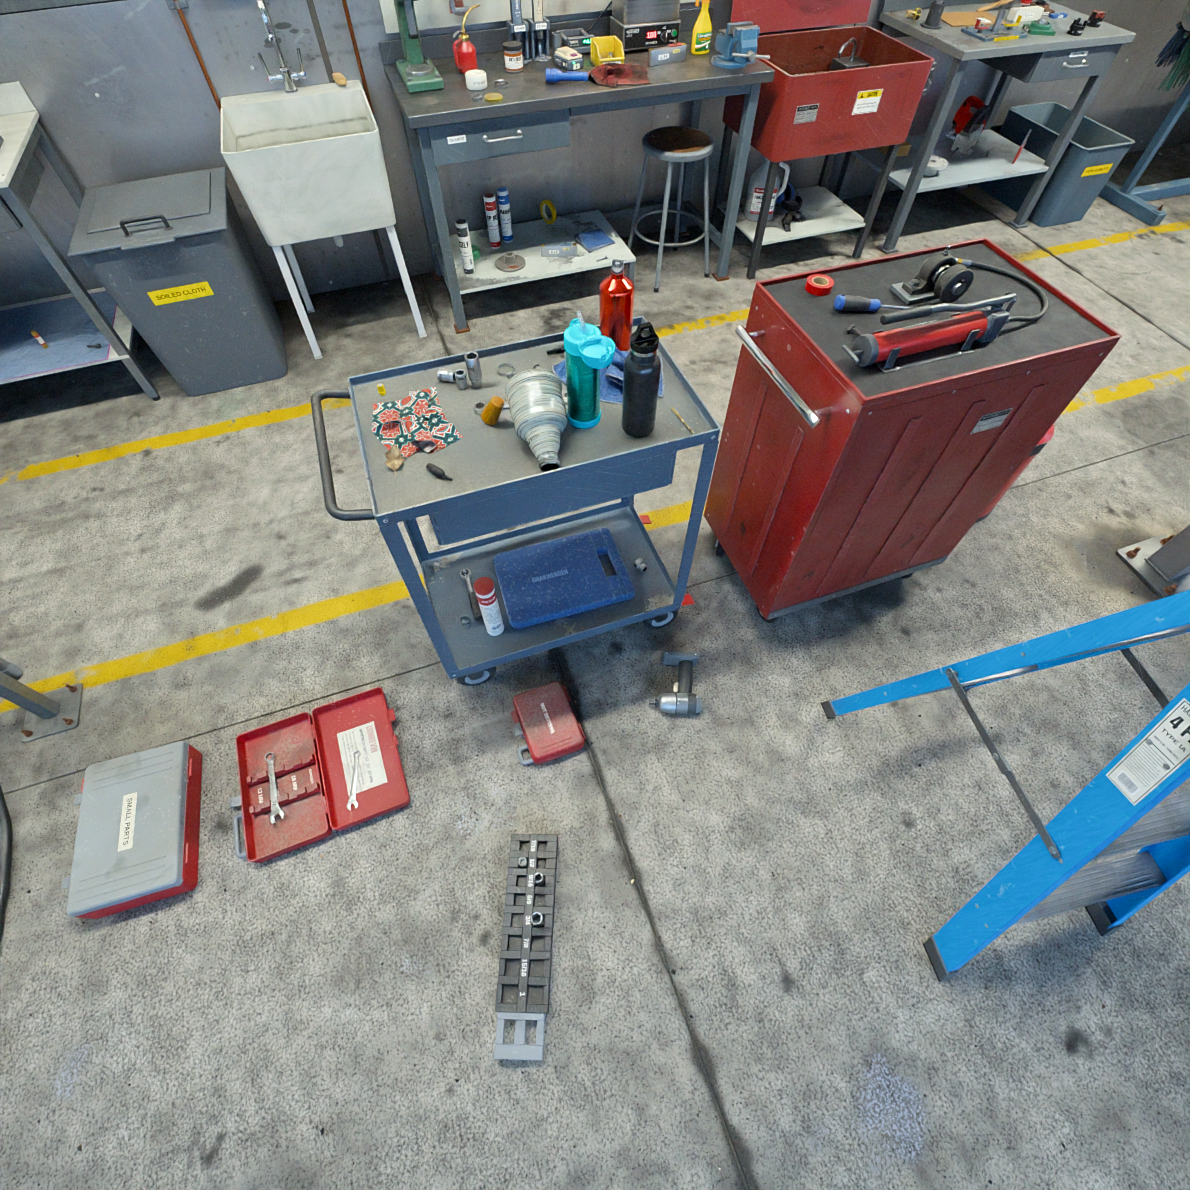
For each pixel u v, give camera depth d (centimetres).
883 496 152.7
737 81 244.3
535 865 157.3
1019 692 189.7
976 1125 131.8
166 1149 129.4
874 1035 141.1
